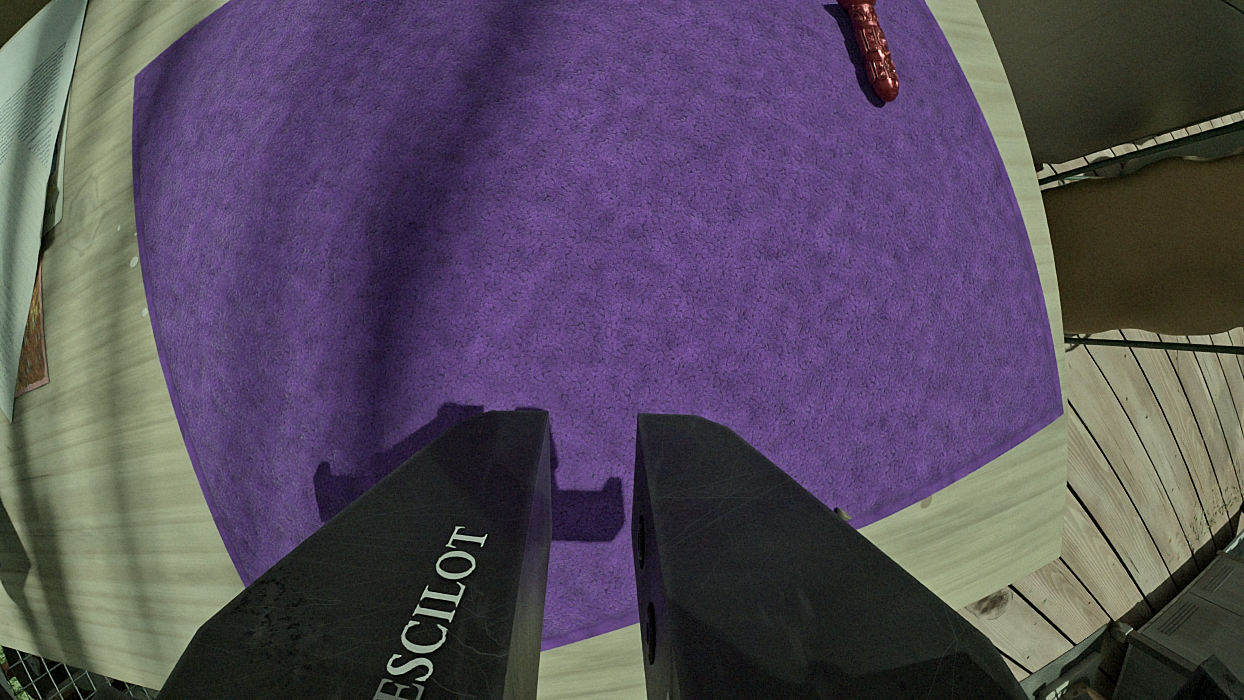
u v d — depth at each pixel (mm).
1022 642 1156
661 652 54
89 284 223
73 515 229
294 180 228
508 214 236
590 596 250
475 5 227
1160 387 1144
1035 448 267
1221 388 1186
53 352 222
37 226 209
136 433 232
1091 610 1177
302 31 221
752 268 244
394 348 237
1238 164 382
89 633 234
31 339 217
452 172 234
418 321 237
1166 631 975
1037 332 258
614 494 247
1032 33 370
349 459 238
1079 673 1143
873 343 250
